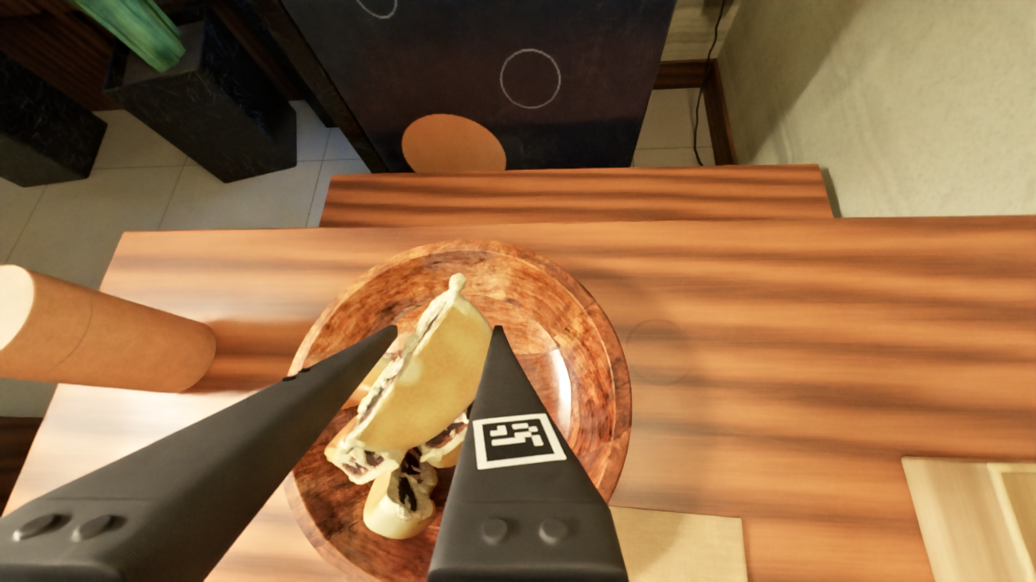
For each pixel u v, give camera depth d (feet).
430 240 1.384
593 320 1.033
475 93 2.295
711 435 1.091
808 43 2.755
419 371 0.496
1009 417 1.046
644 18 1.853
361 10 1.850
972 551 0.851
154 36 3.441
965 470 0.867
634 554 0.998
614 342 1.014
